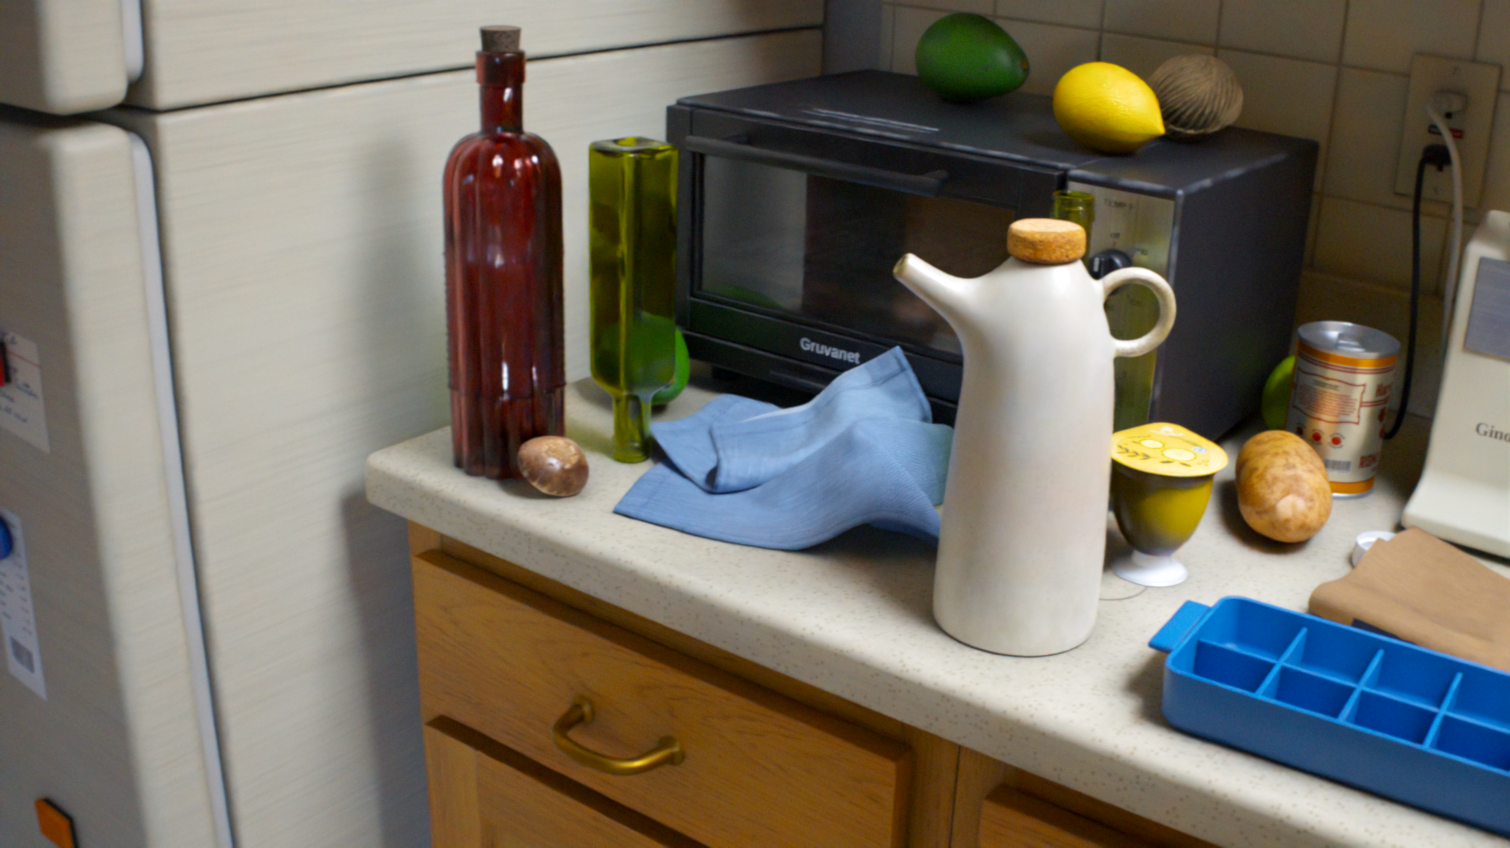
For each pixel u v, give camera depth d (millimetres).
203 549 1011
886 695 844
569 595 1014
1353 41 1200
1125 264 965
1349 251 1252
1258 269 1095
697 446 1088
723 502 1011
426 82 1067
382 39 1024
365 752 1182
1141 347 824
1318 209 1257
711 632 909
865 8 1465
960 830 874
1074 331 789
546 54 1155
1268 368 1173
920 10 1422
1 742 1149
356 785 1182
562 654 1003
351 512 1111
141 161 909
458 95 1094
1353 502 1070
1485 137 1154
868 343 1107
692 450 1079
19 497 1002
